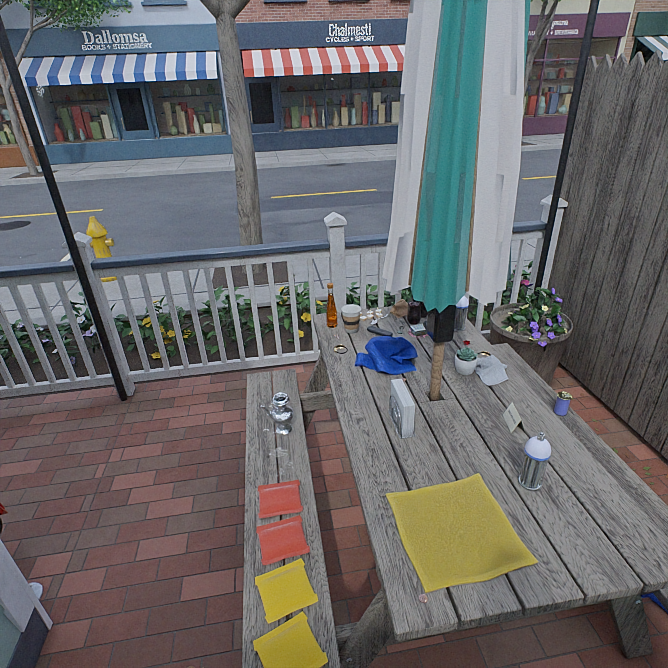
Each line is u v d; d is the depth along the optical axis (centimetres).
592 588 100.6
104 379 291.7
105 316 268.7
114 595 180.3
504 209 118.7
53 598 180.3
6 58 199.1
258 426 198.9
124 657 160.5
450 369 177.8
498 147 108.2
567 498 122.0
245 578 137.9
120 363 285.2
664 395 223.9
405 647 159.9
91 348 355.4
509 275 137.1
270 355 307.0
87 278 253.1
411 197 121.2
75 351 332.9
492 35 100.2
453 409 156.4
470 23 99.2
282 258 271.4
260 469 176.6
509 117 109.0
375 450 140.5
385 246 278.2
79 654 161.9
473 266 122.9
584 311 275.4
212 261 265.5
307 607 129.5
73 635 167.6
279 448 186.4
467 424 149.4
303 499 163.1
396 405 144.7
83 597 180.1
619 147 234.4
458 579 103.0
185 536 202.7
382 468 133.9
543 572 104.2
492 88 104.1
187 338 352.1
